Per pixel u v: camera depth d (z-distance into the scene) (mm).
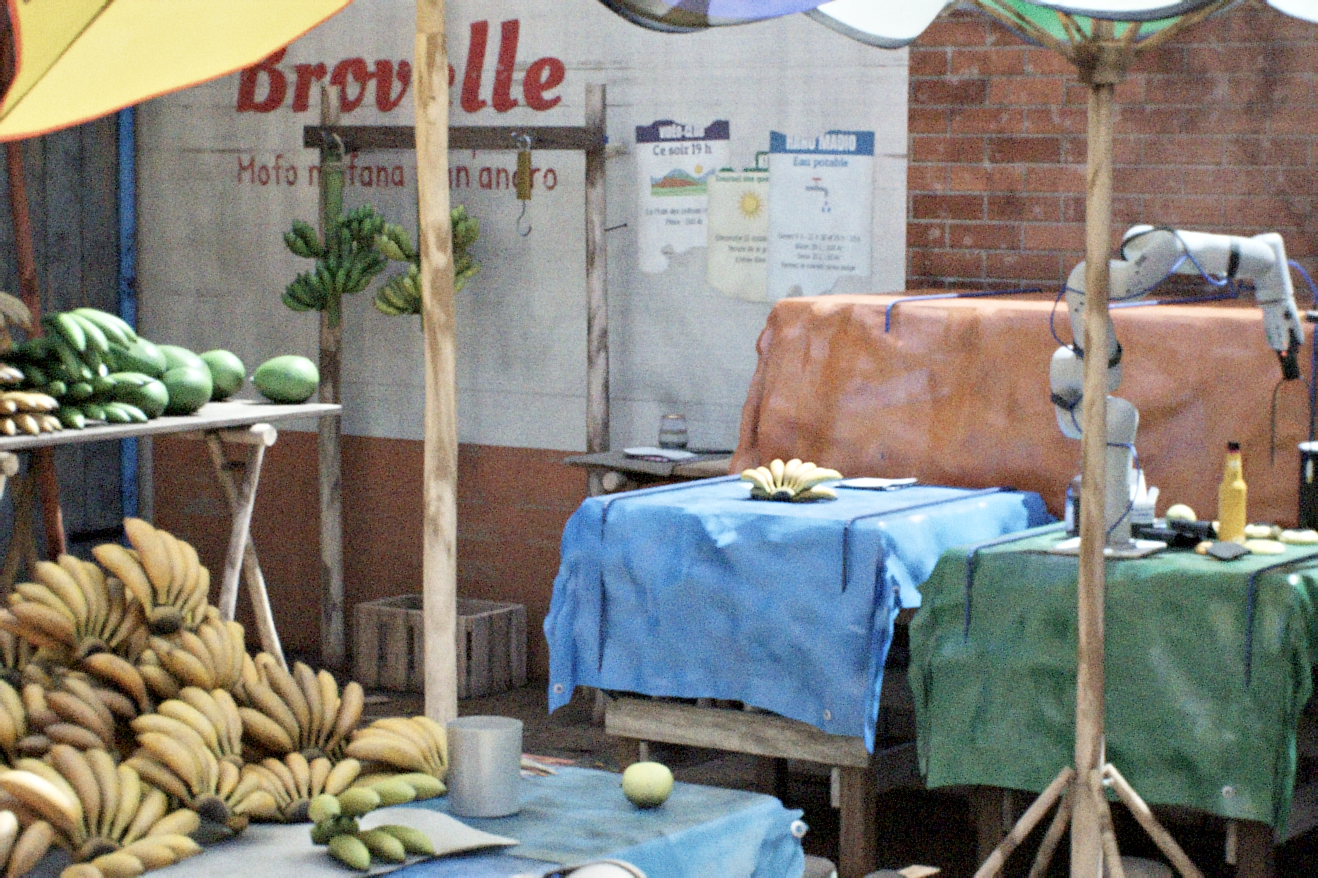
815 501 7063
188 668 3987
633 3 5676
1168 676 6251
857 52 8600
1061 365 6502
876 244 8613
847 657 6677
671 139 8959
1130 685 6303
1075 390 6516
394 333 9582
